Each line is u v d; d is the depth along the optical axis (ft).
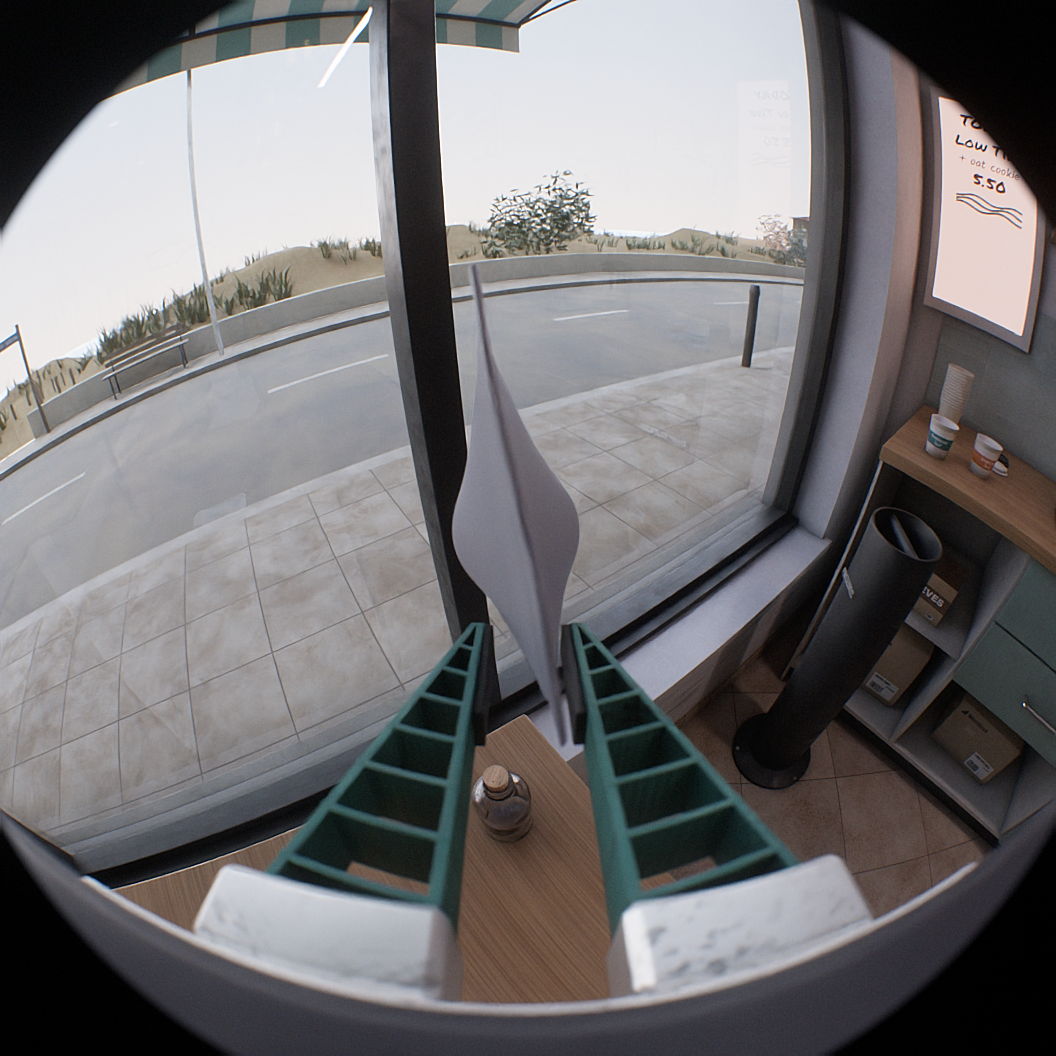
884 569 2.154
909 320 3.280
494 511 0.258
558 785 1.104
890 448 2.619
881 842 2.735
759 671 4.627
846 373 3.252
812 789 3.400
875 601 2.262
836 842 2.894
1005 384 2.563
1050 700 1.633
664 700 3.368
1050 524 1.813
